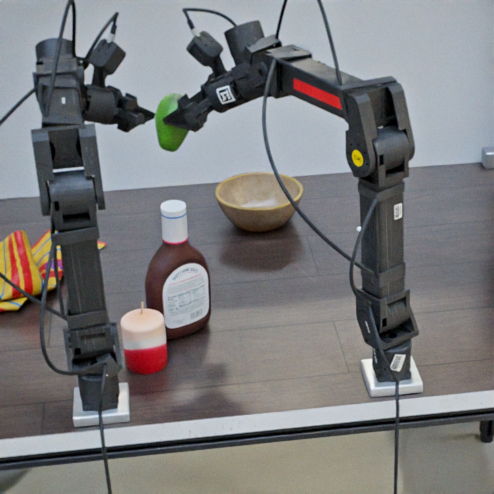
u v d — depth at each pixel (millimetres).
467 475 2848
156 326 1868
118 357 1768
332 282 2148
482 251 2239
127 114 1863
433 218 2360
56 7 2281
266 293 2118
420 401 1840
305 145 2508
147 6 2305
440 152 2563
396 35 2410
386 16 2386
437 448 2940
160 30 2334
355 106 1639
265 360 1933
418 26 2407
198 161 2491
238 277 2170
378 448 2944
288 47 1825
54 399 1849
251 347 1967
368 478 2845
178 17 2325
